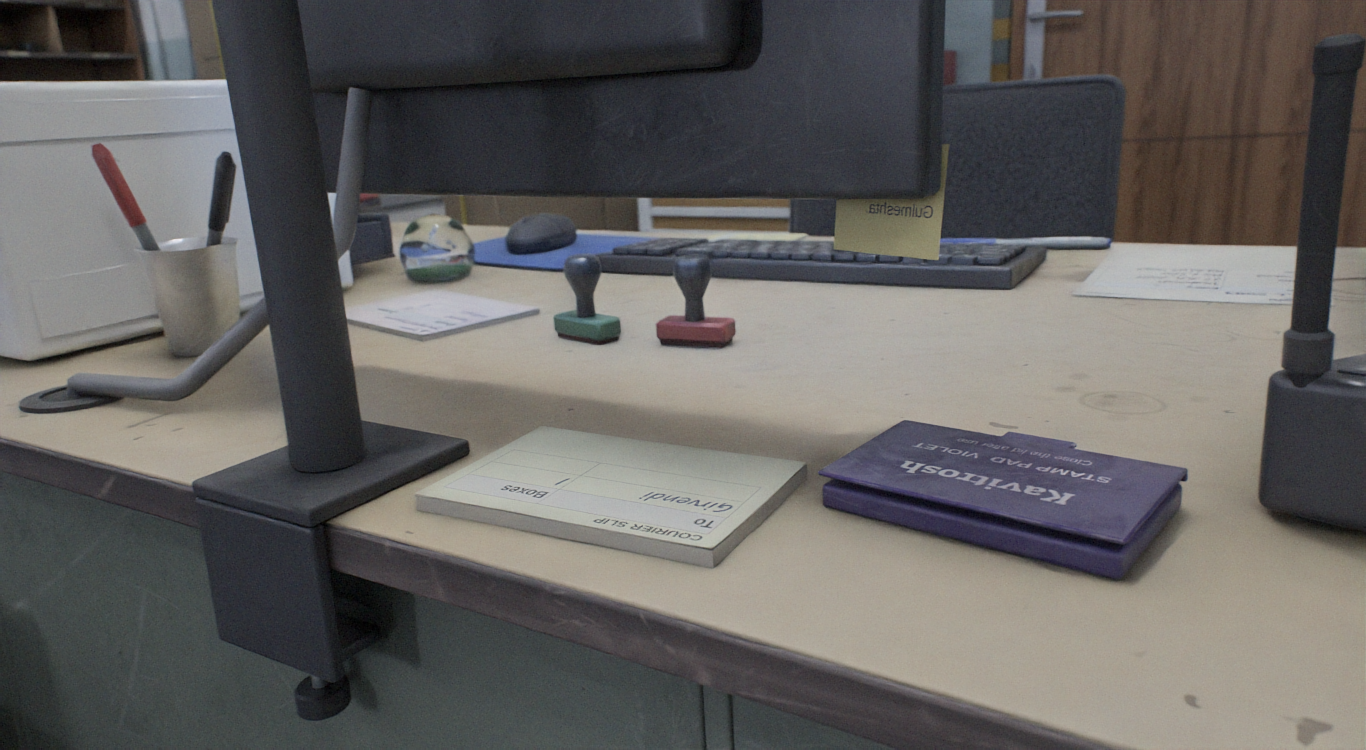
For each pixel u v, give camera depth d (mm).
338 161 630
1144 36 2559
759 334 686
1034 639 306
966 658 298
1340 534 363
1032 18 2628
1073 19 2635
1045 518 349
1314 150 334
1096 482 376
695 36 444
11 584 682
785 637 314
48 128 713
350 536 417
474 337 730
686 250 912
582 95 516
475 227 1345
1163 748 257
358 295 916
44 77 4797
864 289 807
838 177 450
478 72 519
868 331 676
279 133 419
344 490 434
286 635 446
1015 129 1292
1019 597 330
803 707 309
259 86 413
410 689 470
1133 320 660
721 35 441
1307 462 361
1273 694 277
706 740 376
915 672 293
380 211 1882
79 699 668
